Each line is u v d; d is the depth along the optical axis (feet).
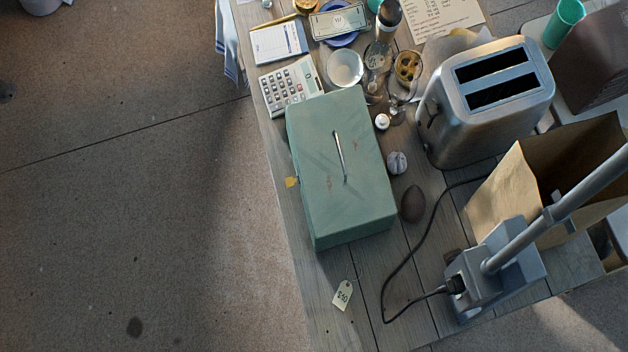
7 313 6.219
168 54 7.441
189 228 6.571
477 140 3.601
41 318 6.199
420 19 4.462
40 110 7.125
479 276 2.795
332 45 4.333
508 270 2.674
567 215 1.993
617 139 3.059
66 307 6.241
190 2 7.747
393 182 3.964
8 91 7.147
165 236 6.536
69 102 7.169
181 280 6.350
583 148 3.390
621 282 6.373
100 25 7.597
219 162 6.880
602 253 6.396
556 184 3.747
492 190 3.413
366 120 3.807
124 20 7.629
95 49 7.459
